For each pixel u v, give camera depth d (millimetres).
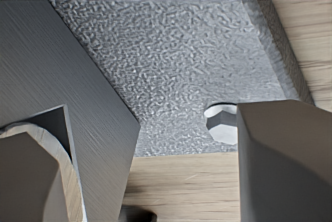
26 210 107
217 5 209
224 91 243
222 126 248
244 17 211
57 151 217
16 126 200
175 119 263
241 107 146
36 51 212
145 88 250
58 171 122
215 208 352
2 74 197
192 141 273
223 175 324
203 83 242
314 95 264
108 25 225
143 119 267
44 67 215
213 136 254
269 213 127
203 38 223
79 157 229
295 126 131
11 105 199
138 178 341
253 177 130
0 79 196
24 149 134
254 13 211
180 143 276
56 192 119
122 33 227
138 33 226
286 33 239
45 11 218
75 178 225
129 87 251
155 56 234
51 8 221
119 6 217
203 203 350
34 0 213
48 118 227
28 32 209
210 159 314
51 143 215
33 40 211
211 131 252
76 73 231
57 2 221
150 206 363
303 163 113
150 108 260
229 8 209
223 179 327
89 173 234
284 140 124
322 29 234
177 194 347
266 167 124
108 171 245
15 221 104
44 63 215
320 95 263
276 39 224
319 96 264
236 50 225
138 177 340
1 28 198
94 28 228
